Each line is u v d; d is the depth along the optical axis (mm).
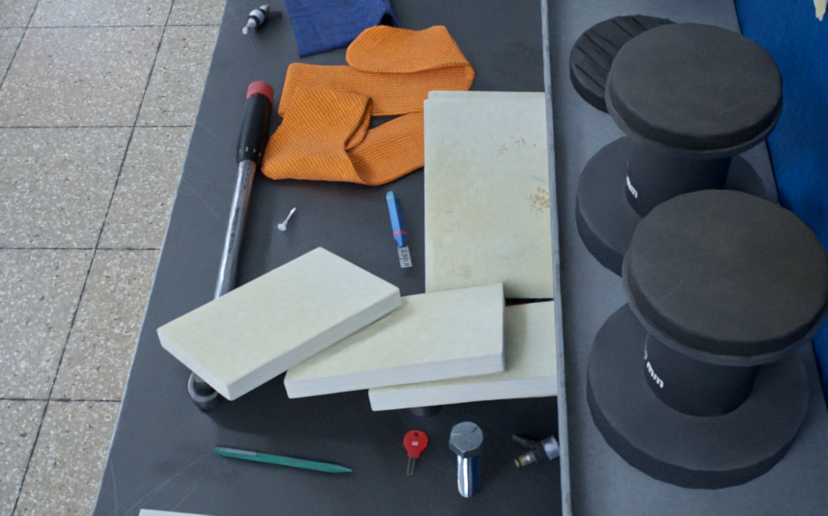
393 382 980
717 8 914
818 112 685
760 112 635
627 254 590
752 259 564
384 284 1086
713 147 635
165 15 2925
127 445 1054
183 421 1067
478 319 1028
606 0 930
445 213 1097
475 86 1360
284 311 1070
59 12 2963
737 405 627
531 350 1001
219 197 1263
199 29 2876
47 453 2061
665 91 651
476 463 952
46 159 2588
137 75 2769
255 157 1268
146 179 2523
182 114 2662
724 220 583
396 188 1254
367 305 1055
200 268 1194
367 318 1057
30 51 2860
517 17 1444
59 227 2441
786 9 761
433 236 1100
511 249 1102
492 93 1104
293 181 1272
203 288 1175
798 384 643
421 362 972
